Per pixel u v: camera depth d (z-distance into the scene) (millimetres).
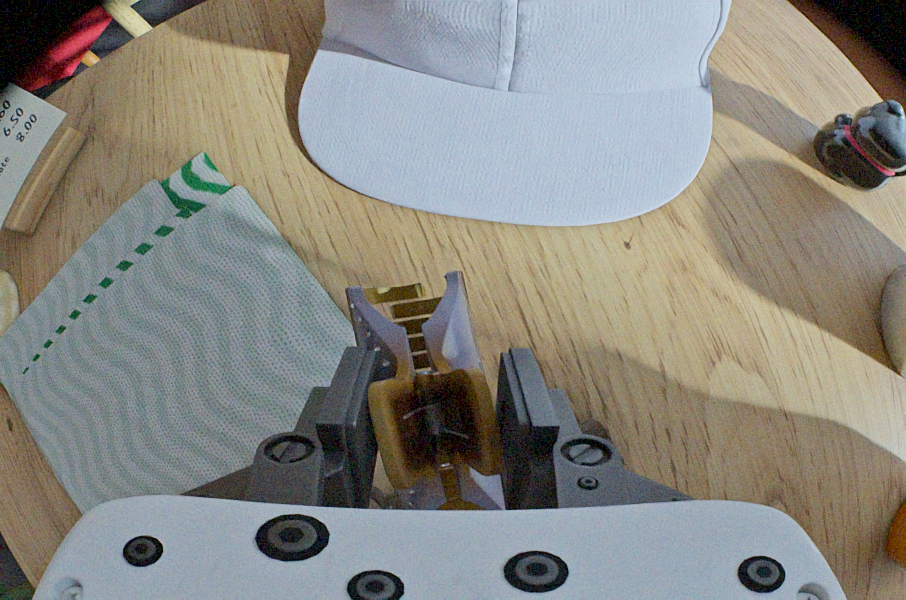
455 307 133
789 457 194
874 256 190
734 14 190
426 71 183
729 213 195
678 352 197
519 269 200
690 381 197
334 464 91
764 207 193
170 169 207
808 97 190
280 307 201
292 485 77
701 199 195
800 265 193
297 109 204
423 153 194
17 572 1027
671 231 196
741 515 54
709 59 193
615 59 157
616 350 198
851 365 192
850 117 153
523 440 96
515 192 194
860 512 191
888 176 157
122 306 204
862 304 191
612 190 192
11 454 216
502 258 200
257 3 205
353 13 155
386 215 202
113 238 207
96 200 210
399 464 112
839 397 192
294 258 202
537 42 148
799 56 189
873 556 191
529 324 200
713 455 196
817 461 193
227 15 206
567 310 199
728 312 195
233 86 206
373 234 202
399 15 145
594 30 138
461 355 133
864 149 151
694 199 195
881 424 191
